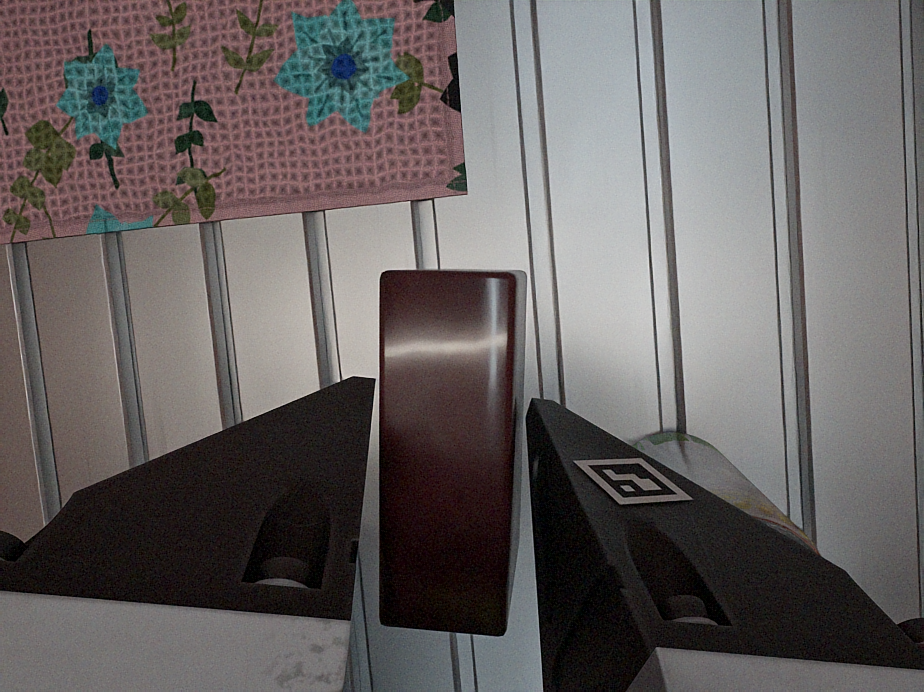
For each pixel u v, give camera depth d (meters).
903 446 0.287
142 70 0.318
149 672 0.056
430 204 0.319
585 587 0.087
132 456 0.341
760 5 0.280
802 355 0.292
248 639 0.060
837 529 0.294
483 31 0.297
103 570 0.066
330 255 0.316
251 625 0.061
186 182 0.319
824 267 0.286
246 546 0.073
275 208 0.314
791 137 0.286
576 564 0.091
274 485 0.085
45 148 0.328
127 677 0.056
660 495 0.098
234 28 0.310
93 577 0.065
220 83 0.313
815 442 0.292
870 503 0.291
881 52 0.275
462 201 0.305
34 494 0.349
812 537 0.297
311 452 0.095
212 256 0.332
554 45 0.293
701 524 0.092
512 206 0.302
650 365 0.299
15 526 0.353
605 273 0.299
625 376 0.301
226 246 0.323
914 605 0.292
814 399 0.291
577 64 0.292
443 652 0.325
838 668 0.067
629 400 0.302
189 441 0.334
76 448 0.344
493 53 0.297
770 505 0.205
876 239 0.282
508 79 0.297
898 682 0.067
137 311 0.332
